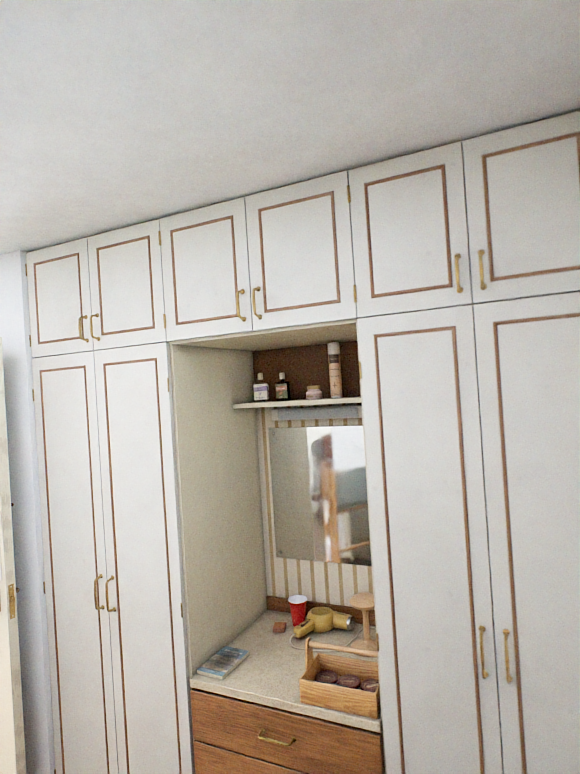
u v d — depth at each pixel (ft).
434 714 4.558
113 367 6.147
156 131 3.970
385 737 4.758
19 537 6.846
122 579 6.145
